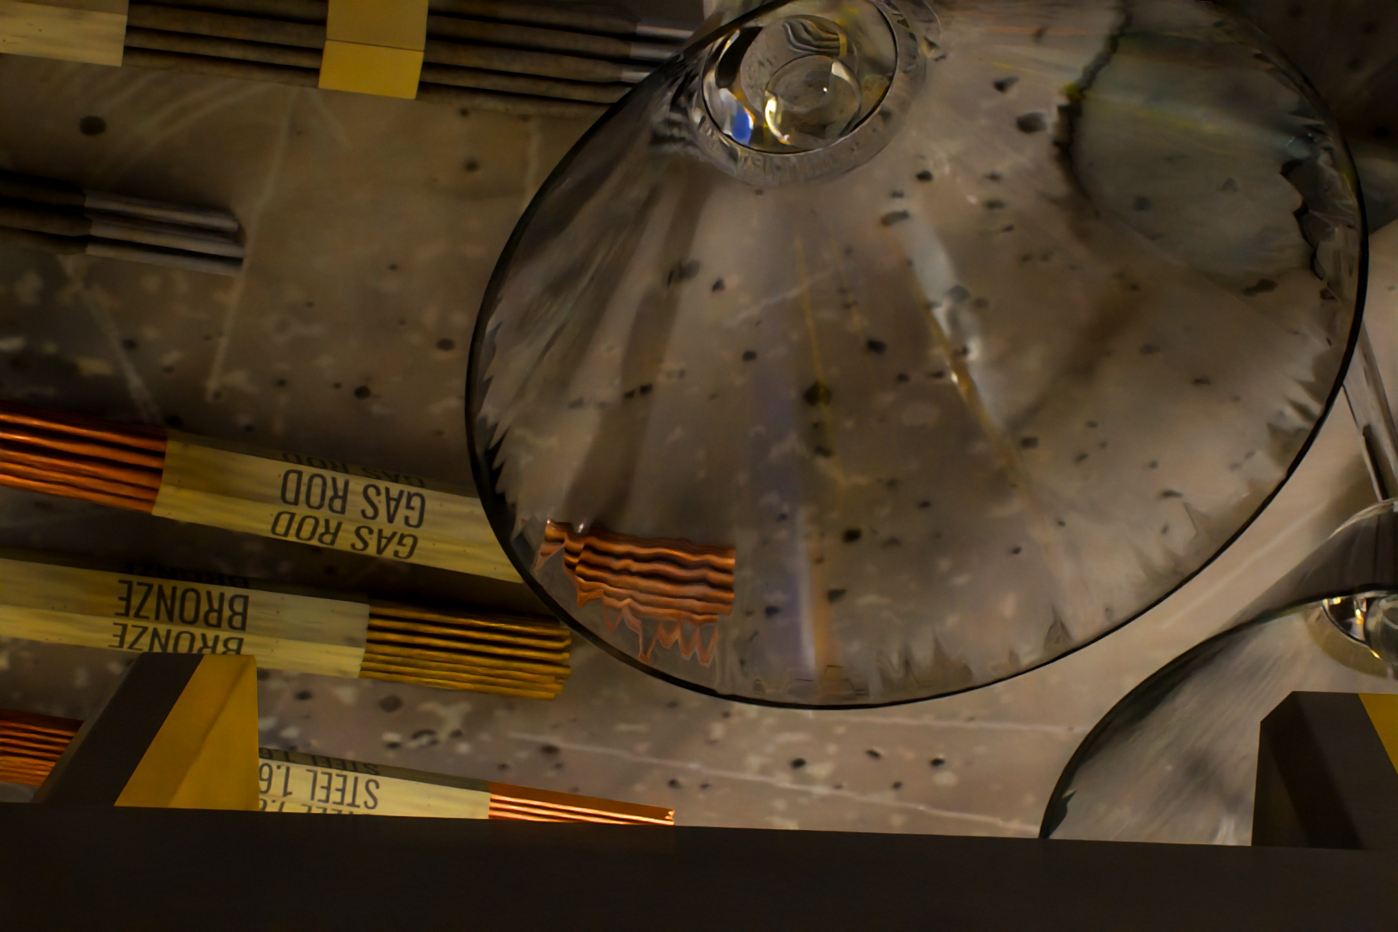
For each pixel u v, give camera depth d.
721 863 0.170
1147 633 0.737
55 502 0.692
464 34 0.603
